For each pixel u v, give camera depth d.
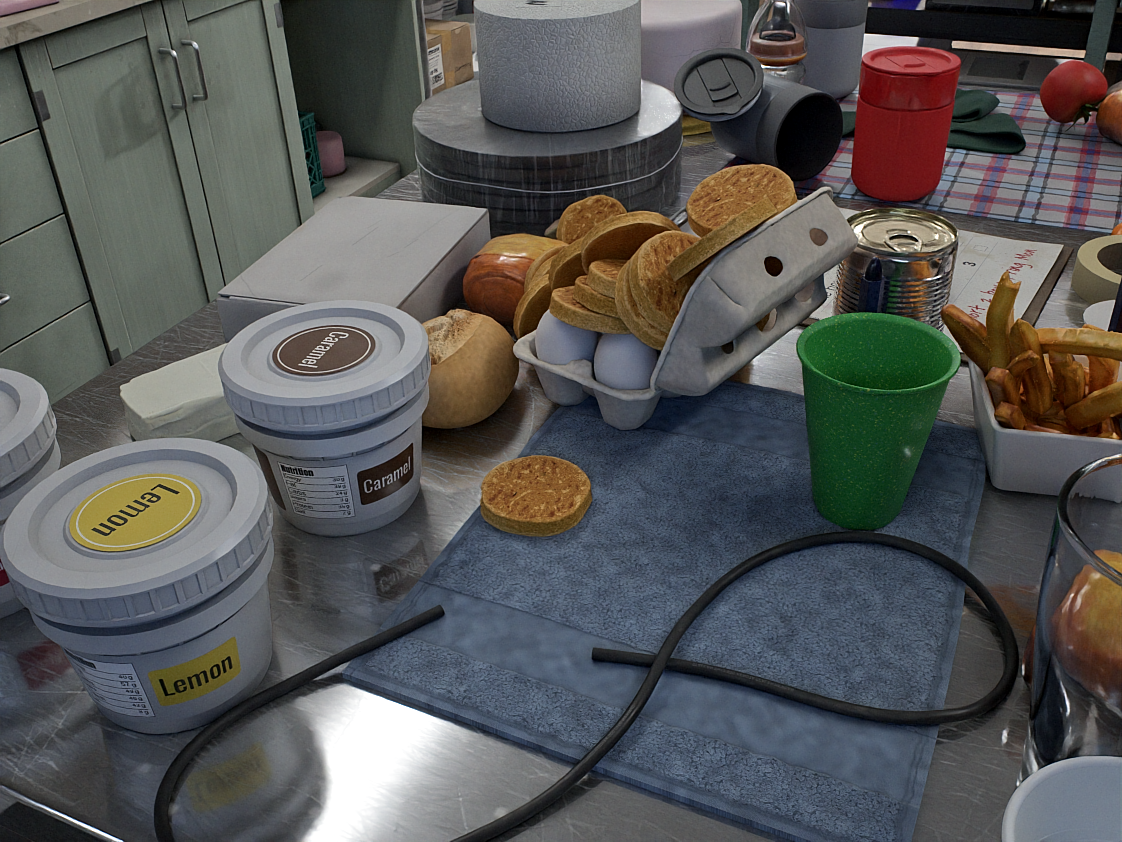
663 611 0.584
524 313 0.782
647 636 0.569
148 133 2.203
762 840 0.471
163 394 0.729
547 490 0.657
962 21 2.882
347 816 0.489
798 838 0.468
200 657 0.507
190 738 0.530
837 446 0.597
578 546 0.630
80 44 2.009
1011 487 0.654
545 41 0.959
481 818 0.486
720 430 0.722
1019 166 1.097
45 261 2.045
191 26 2.247
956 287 0.879
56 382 2.126
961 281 0.888
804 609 0.581
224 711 0.536
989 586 0.597
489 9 0.984
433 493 0.685
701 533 0.636
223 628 0.508
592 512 0.656
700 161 1.144
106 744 0.529
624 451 0.707
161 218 2.282
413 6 2.968
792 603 0.586
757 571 0.607
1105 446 0.615
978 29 2.875
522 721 0.525
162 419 0.707
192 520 0.504
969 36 2.892
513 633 0.574
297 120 2.598
